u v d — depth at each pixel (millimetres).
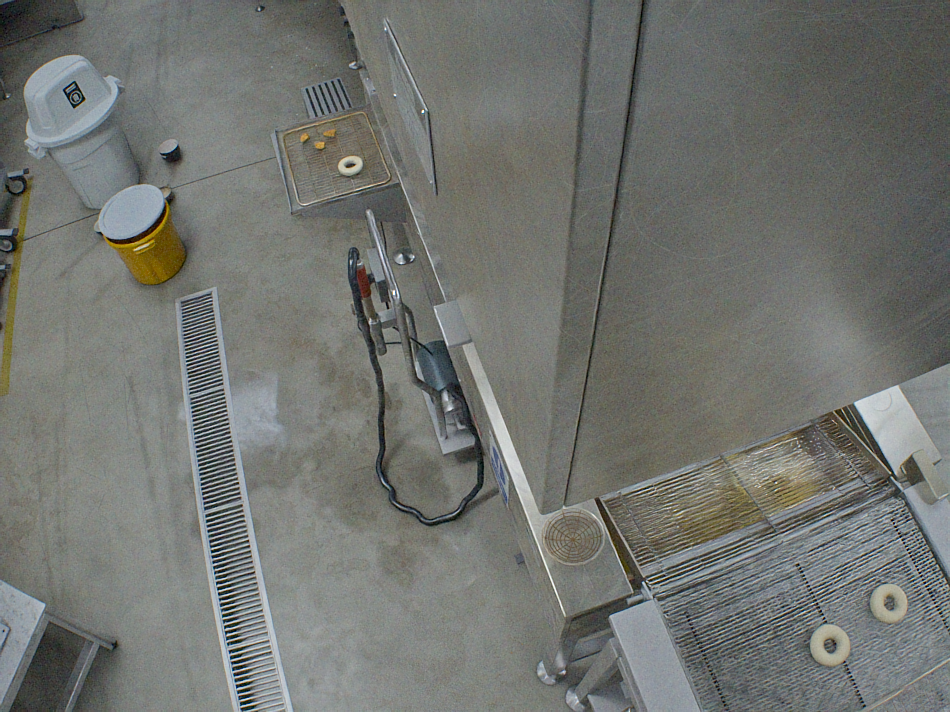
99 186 3169
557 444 274
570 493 324
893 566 1319
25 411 2681
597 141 152
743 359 267
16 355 2836
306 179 2054
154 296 2973
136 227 2789
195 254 3091
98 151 3011
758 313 241
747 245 204
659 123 153
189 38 4106
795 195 190
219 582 2323
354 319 2865
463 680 2127
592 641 1970
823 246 218
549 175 177
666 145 159
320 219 3168
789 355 279
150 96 3786
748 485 1493
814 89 157
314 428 2610
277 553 2359
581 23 128
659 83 143
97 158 3032
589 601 1340
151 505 2457
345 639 2202
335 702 2094
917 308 288
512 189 216
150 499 2469
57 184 3427
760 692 1211
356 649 2184
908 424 1510
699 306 224
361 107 2214
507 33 173
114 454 2569
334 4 4202
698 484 1519
